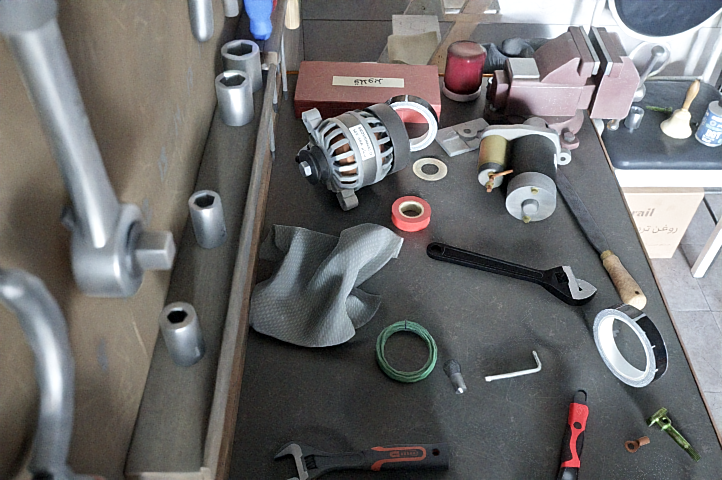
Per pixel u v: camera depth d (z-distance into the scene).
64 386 0.253
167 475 0.367
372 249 0.957
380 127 1.052
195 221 0.464
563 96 1.197
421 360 0.886
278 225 1.028
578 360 0.892
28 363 0.258
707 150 1.799
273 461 0.785
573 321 0.937
